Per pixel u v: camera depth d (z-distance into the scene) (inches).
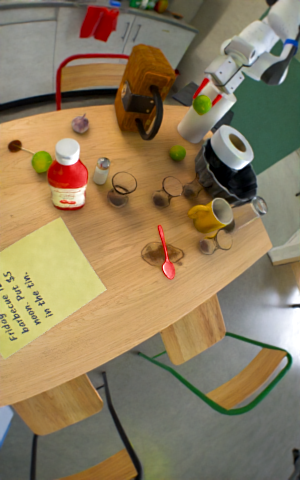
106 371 39.27
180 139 25.75
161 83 15.39
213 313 33.52
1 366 11.42
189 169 24.66
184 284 20.02
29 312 13.72
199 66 59.67
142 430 37.27
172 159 23.96
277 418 54.50
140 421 37.99
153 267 19.17
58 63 37.13
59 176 11.94
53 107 50.81
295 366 64.98
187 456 38.19
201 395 19.84
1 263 13.68
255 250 25.89
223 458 41.39
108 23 28.53
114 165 20.39
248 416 49.66
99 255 17.41
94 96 58.38
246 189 25.79
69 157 10.29
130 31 35.27
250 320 59.42
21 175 16.09
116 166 20.46
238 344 55.15
